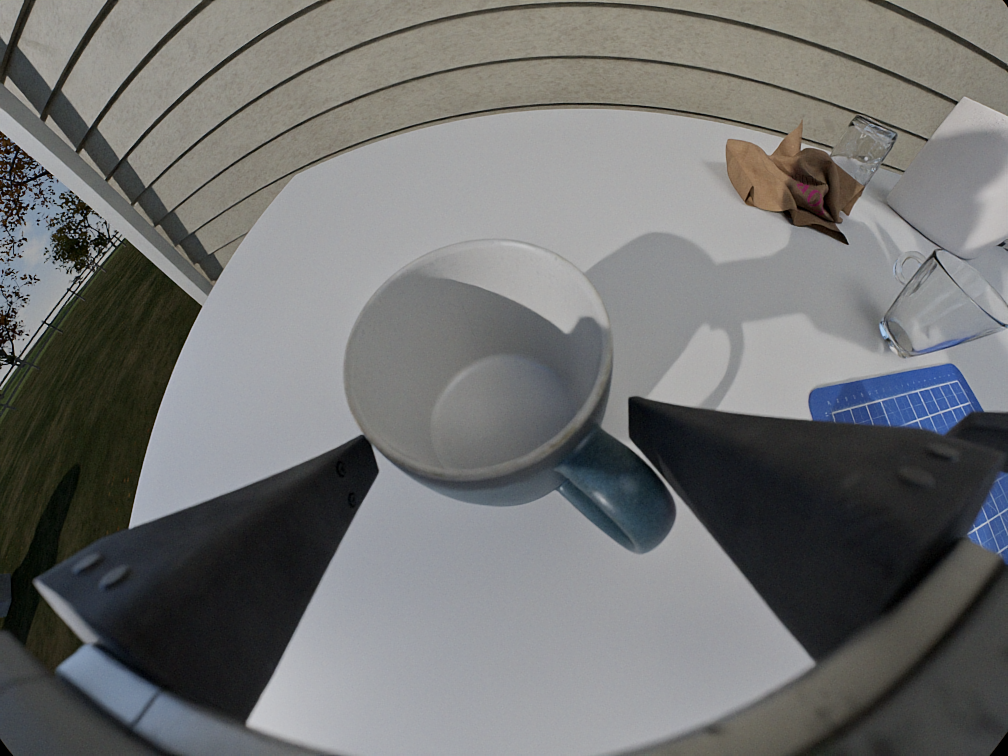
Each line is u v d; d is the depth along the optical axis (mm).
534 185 285
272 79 347
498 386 175
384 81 422
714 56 324
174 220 573
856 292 172
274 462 180
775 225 225
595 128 361
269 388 212
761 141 343
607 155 309
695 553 121
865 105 271
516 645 114
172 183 466
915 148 284
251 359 233
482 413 169
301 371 214
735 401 155
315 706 94
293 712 90
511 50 385
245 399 212
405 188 325
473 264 117
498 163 322
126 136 298
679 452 63
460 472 70
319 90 407
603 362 79
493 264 117
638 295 201
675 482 65
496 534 145
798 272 193
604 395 79
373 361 109
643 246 224
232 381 225
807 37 218
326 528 59
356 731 87
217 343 260
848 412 128
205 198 553
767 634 86
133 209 447
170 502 172
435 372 161
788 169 219
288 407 200
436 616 126
